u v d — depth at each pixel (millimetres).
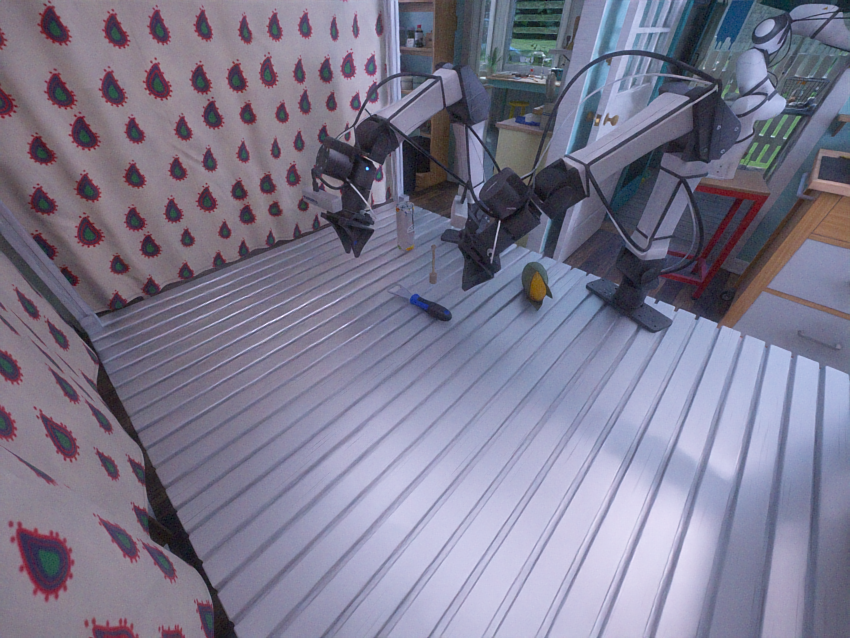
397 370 679
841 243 1388
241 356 695
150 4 637
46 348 489
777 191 2138
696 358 700
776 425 585
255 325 766
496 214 610
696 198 3532
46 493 243
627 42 1635
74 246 702
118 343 726
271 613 395
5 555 192
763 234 2290
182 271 884
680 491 501
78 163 658
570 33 4681
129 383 642
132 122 694
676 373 670
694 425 584
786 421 596
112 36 626
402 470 521
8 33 544
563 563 433
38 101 589
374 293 861
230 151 846
